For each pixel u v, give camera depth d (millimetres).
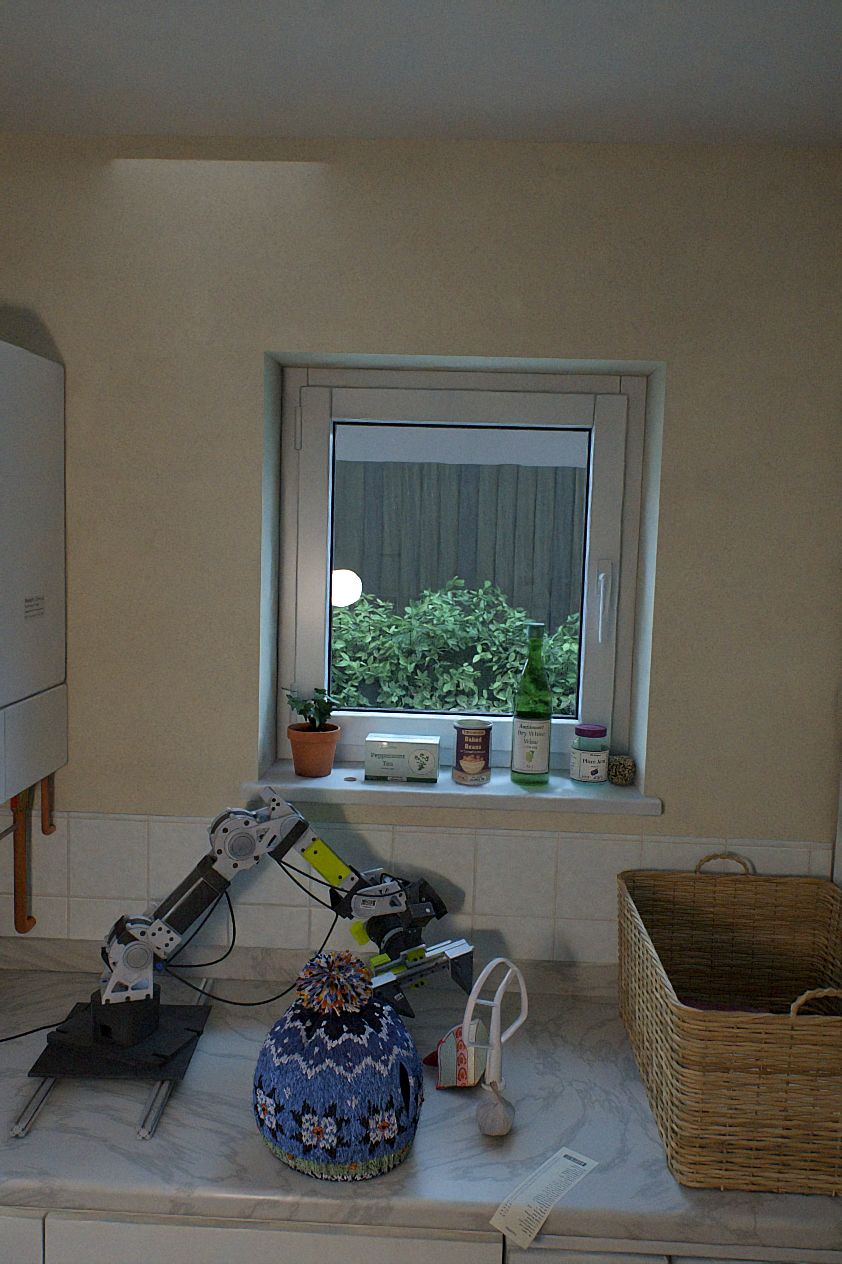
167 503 1851
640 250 1776
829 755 1851
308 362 1933
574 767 1928
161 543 1858
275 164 1785
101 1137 1421
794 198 1758
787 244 1766
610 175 1765
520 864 1884
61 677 1856
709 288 1778
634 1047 1668
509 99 1593
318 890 1904
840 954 1807
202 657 1876
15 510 1640
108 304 1819
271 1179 1341
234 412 1830
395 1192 1323
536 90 1557
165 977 1916
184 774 1899
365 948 1911
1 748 1619
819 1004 1804
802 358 1784
